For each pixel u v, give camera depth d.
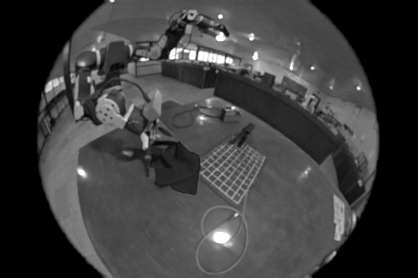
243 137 0.512
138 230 0.162
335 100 3.286
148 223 0.187
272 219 0.231
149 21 1.746
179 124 0.515
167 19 1.981
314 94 6.238
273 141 0.545
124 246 0.106
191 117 0.579
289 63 4.673
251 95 2.459
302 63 3.077
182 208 0.243
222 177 0.335
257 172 0.368
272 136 0.583
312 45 1.024
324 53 0.860
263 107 2.361
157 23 2.094
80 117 0.130
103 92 0.121
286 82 8.160
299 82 6.954
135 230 0.159
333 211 0.172
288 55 3.282
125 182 0.251
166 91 3.067
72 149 0.804
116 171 0.266
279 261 0.104
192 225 0.212
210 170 0.349
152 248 0.136
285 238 0.169
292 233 0.176
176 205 0.246
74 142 0.917
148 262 0.098
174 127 0.491
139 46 0.310
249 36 3.130
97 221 0.116
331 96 4.024
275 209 0.258
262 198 0.290
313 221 0.185
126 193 0.228
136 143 0.377
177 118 0.552
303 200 0.273
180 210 0.238
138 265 0.077
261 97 2.285
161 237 0.168
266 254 0.139
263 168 0.389
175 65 4.044
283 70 7.741
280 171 0.386
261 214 0.247
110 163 0.278
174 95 2.855
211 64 3.392
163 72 5.040
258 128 0.619
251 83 2.286
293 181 0.349
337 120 2.705
